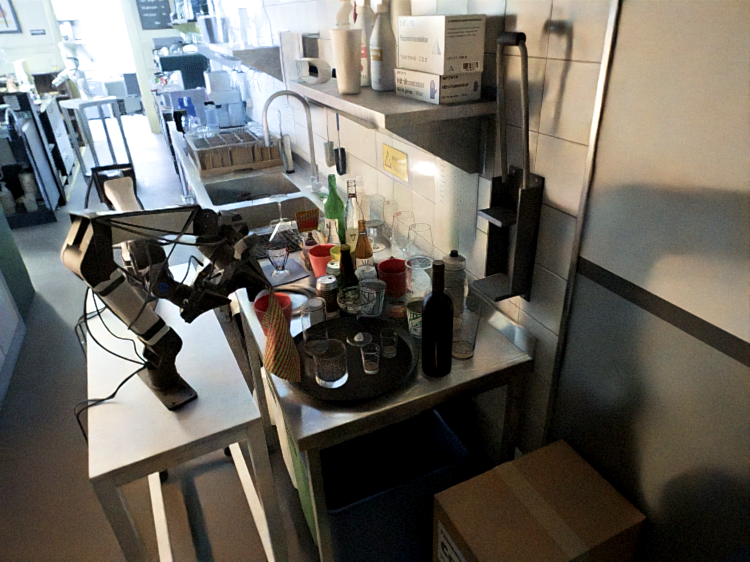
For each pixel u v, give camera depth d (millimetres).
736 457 854
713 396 868
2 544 1893
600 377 1110
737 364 815
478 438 1704
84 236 953
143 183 6017
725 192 771
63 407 2556
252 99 3943
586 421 1186
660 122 843
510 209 1208
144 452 1023
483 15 1122
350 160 2234
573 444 1250
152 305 1529
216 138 3284
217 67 4948
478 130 1288
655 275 920
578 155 1017
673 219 862
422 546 1563
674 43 791
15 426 2450
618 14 869
